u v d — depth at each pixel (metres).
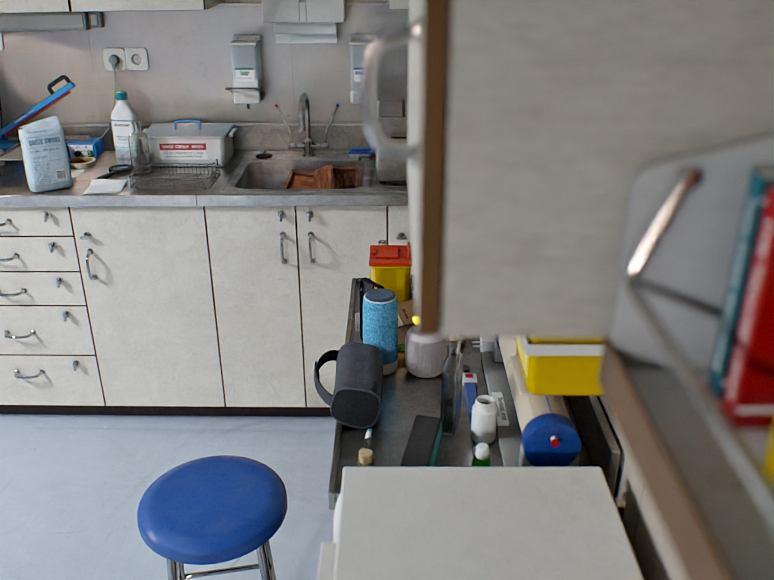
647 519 1.163
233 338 2.722
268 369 2.776
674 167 0.561
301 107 2.656
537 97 0.554
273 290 2.642
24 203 2.480
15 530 2.363
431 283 0.619
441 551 1.084
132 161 2.579
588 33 0.534
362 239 2.561
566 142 0.568
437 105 0.558
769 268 0.499
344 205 2.481
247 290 2.642
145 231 2.551
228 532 1.639
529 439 1.316
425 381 1.664
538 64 0.544
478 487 1.209
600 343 1.248
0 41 2.842
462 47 0.539
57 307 2.672
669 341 0.497
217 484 1.780
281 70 2.901
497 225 0.596
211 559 1.610
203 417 2.928
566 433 1.311
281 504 1.736
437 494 1.194
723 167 0.561
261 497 1.740
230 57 2.880
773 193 0.490
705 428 0.555
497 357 1.700
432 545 1.094
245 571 2.221
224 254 2.585
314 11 2.692
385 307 1.610
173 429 2.856
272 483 1.788
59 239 2.563
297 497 2.516
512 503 1.175
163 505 1.713
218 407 2.918
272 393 2.820
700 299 0.607
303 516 2.434
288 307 2.669
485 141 0.568
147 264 2.602
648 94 0.552
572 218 0.593
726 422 0.415
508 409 1.540
